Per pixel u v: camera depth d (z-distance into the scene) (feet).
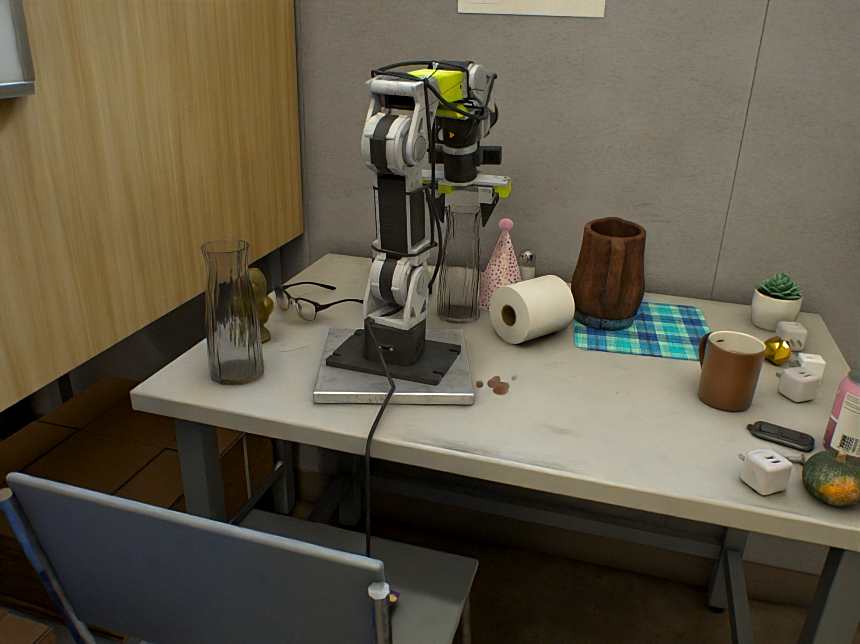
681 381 3.572
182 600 2.330
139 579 2.340
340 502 5.945
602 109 4.445
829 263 4.406
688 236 4.591
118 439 5.035
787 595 5.376
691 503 2.693
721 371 3.236
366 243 5.273
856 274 4.385
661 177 4.500
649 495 2.732
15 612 4.325
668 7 4.124
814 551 5.188
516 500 5.523
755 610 5.347
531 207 4.815
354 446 3.052
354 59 4.772
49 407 6.953
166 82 3.565
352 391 3.252
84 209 3.148
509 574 5.638
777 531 2.635
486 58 4.527
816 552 5.187
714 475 2.827
